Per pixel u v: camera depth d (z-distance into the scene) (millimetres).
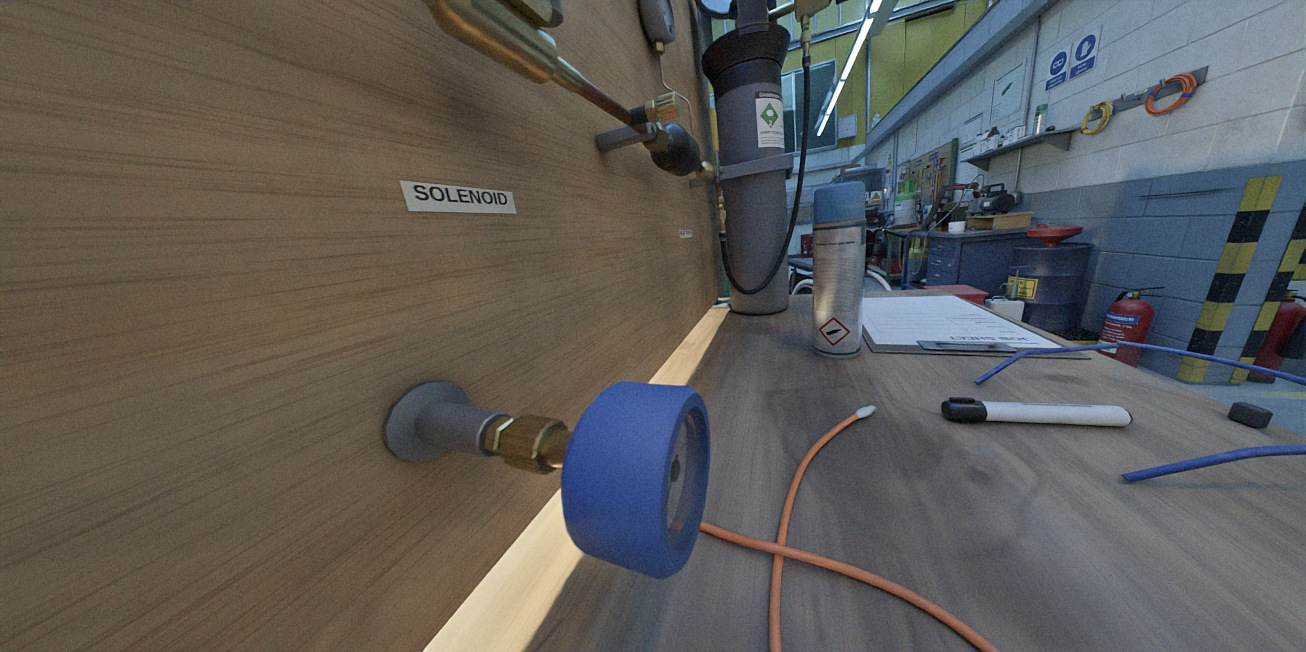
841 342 397
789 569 162
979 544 159
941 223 2701
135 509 64
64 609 56
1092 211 1873
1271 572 125
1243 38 1179
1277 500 152
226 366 78
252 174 83
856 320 389
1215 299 1308
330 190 99
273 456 85
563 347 213
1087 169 1891
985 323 441
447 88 137
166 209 69
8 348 53
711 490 224
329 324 98
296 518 89
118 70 63
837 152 7972
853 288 376
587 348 239
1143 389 256
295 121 91
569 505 67
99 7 61
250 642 79
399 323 118
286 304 89
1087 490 177
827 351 411
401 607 114
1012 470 200
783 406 317
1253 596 118
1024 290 1988
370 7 108
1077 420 224
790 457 245
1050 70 2106
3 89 52
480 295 153
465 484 142
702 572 167
